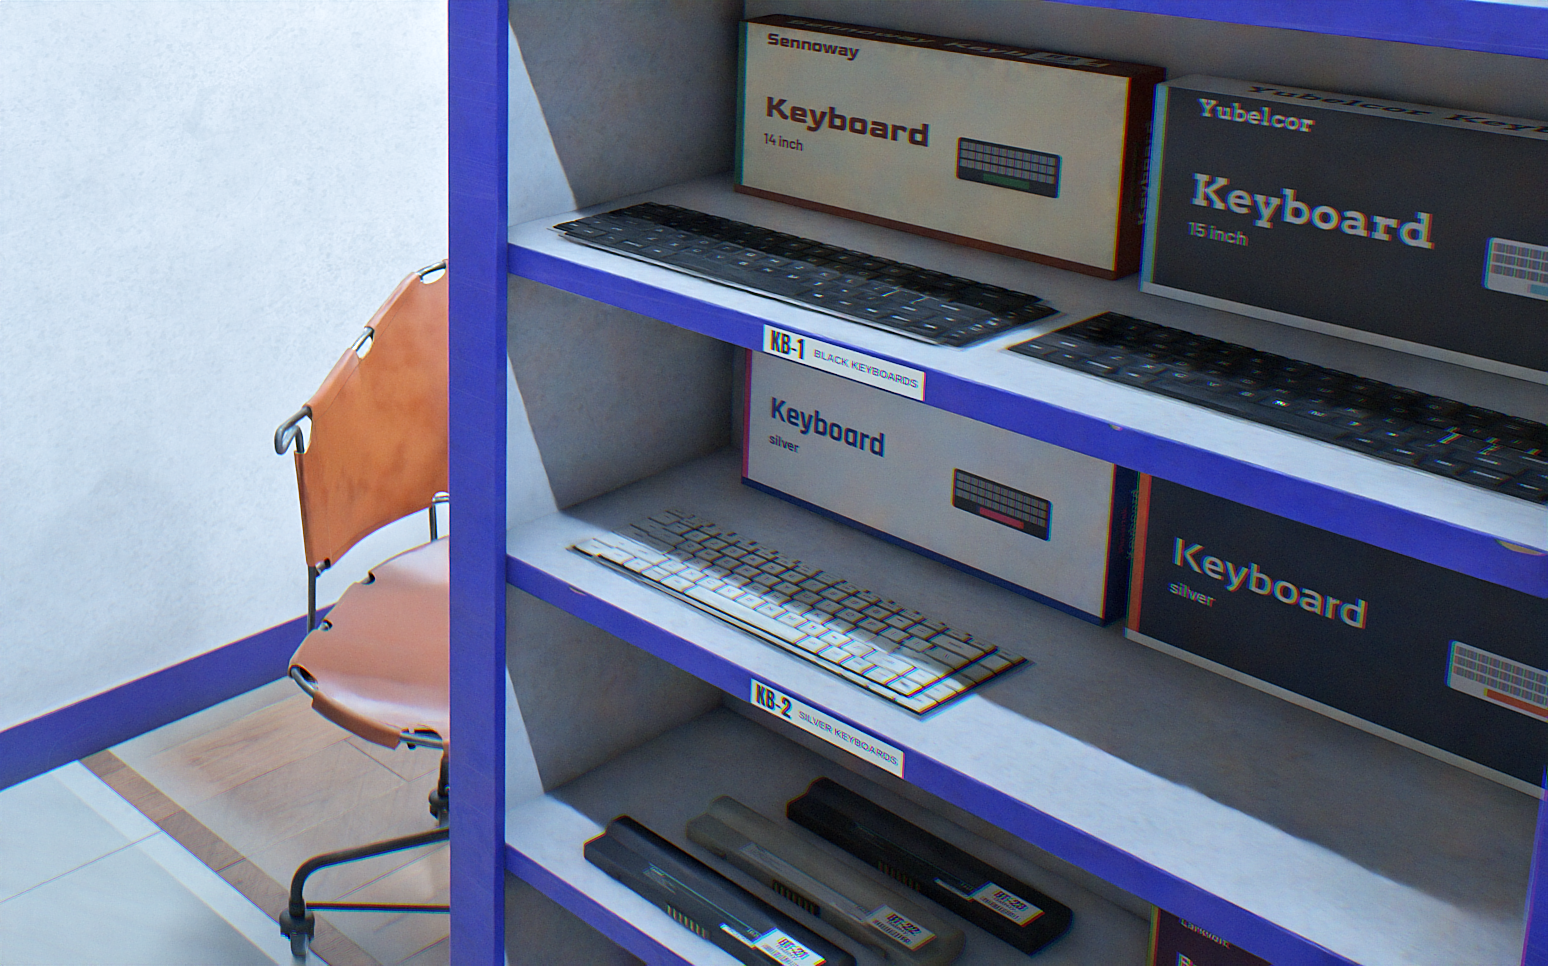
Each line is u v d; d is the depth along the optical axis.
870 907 1.325
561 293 1.418
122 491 2.699
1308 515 0.905
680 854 1.381
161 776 2.677
